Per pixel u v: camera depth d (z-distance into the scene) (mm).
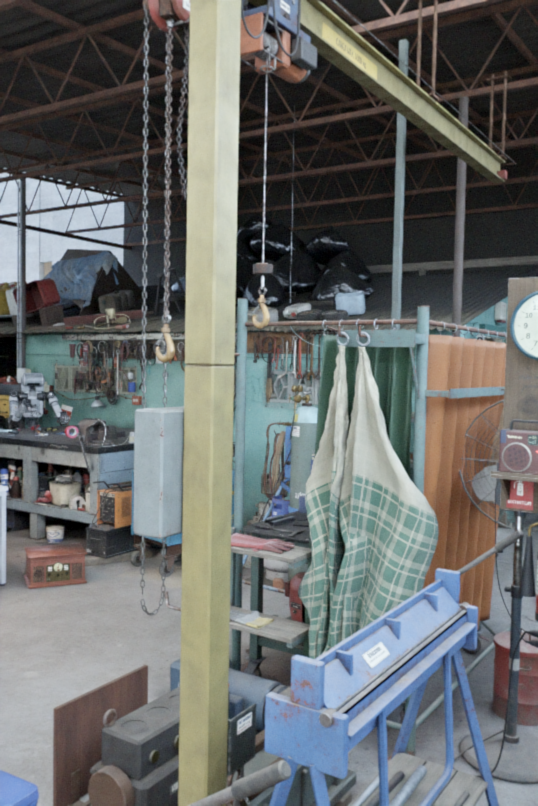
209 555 1969
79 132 10066
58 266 10684
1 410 9004
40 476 7486
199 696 2000
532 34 6938
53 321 9559
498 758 3010
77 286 10095
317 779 1713
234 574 3536
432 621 2308
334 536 3111
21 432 7790
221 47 1908
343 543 3205
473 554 3760
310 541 3395
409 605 2284
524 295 2839
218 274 1941
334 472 3097
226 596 2038
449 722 2285
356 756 3254
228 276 1978
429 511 3061
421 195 11392
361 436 3057
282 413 7446
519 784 3061
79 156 10974
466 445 3578
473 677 4117
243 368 3570
